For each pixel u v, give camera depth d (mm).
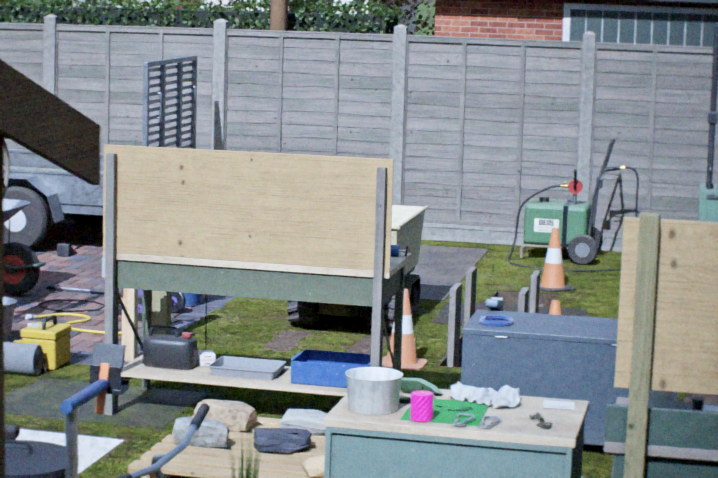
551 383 8212
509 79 14529
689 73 14129
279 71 15028
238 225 8520
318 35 14896
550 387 8216
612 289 12689
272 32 15000
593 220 14145
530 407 5679
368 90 14864
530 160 14573
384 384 5528
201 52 15208
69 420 4337
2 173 2679
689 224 5111
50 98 2563
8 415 8723
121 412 8848
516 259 13954
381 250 8301
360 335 10864
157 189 8606
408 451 5450
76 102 15581
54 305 11641
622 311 5198
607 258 14084
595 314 11722
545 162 14541
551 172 14540
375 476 5489
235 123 15214
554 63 14414
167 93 15343
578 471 5636
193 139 14753
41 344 9702
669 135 14241
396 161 14835
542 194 14586
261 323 11188
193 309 11599
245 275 8556
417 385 5807
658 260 5149
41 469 5921
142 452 8124
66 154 2639
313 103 15005
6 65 2399
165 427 8581
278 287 8520
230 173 8496
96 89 15510
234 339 10665
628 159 14357
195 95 14538
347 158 8331
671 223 5125
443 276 13035
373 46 14798
